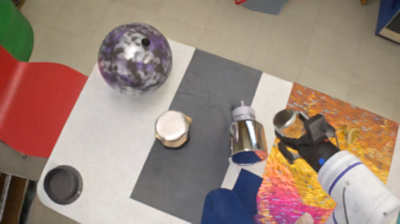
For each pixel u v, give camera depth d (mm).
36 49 1958
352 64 1917
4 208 1524
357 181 627
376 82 1883
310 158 730
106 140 1037
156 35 911
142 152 1026
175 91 1083
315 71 1903
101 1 2051
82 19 2014
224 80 1092
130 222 965
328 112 1058
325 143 723
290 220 962
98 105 1071
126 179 1002
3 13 1605
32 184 1713
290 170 1006
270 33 1975
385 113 1827
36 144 1324
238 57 1929
